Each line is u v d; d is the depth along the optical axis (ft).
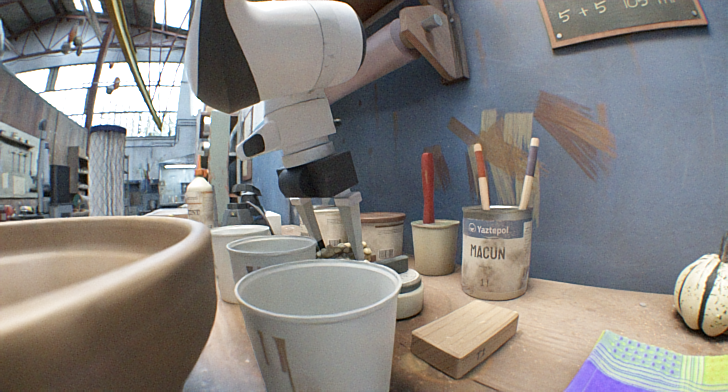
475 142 1.557
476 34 1.455
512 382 0.471
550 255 1.190
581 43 0.932
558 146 1.138
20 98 2.819
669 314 0.451
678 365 0.224
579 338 0.562
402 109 2.077
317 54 0.669
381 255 1.585
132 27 15.036
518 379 0.476
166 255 0.180
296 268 0.567
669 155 0.647
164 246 0.487
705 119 0.450
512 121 1.340
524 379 0.470
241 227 1.227
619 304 0.663
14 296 0.191
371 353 0.351
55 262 0.358
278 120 0.949
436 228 1.322
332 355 0.318
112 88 12.244
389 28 1.446
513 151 1.353
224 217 1.786
